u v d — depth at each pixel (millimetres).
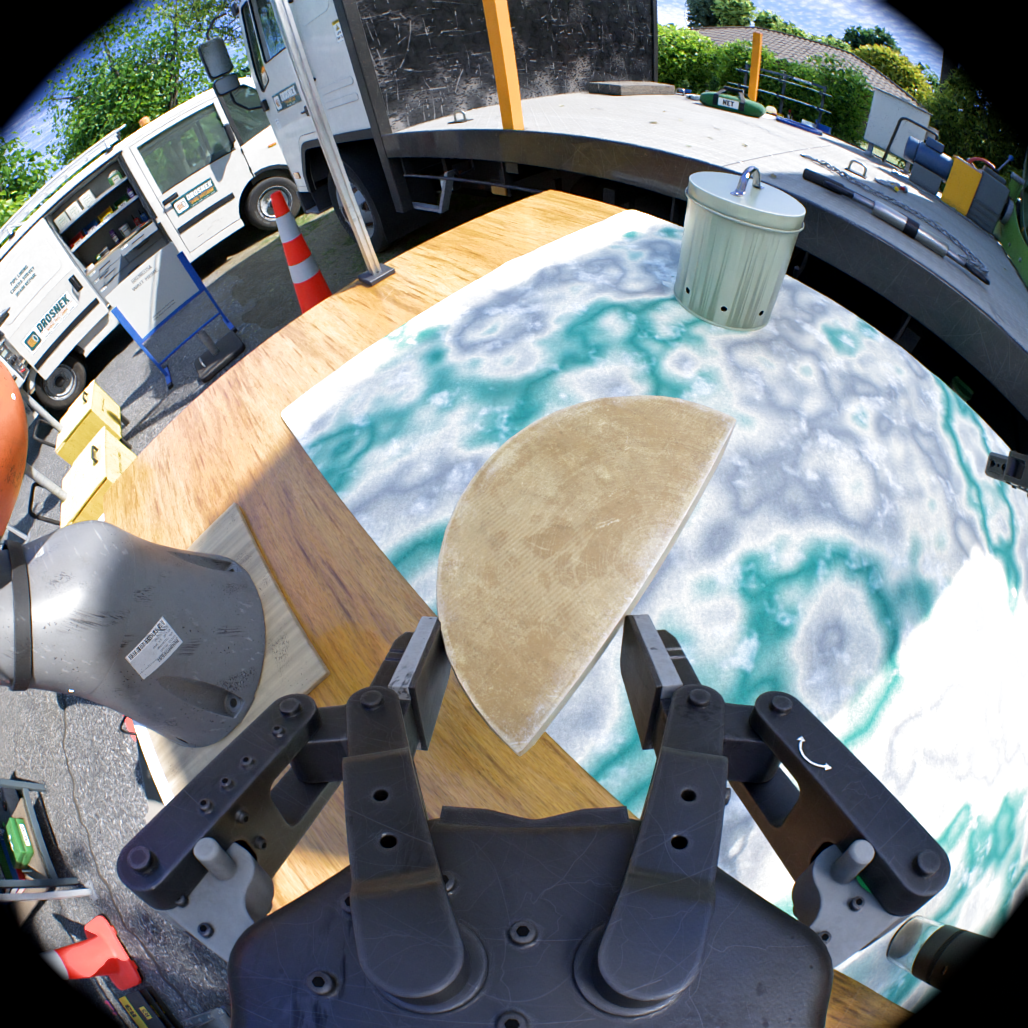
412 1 737
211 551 444
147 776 880
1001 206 514
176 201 2355
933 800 204
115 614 223
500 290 623
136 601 247
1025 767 159
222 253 3594
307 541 445
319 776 76
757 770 69
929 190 825
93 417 1635
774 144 867
